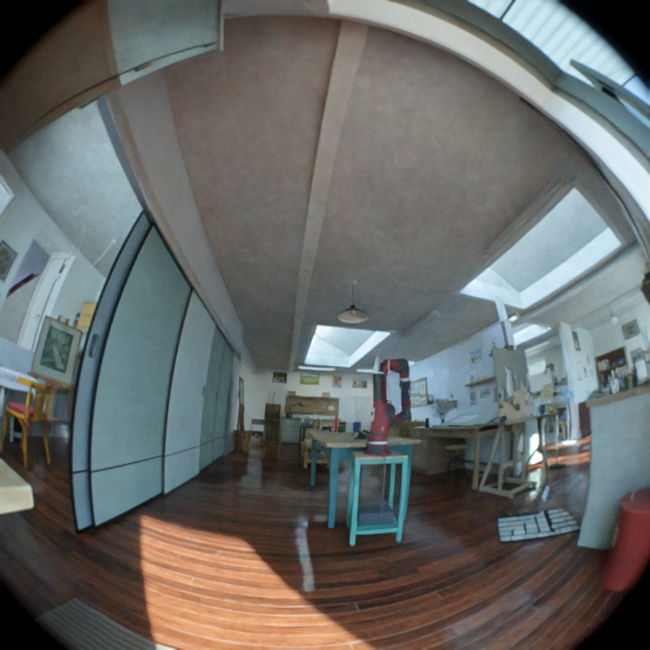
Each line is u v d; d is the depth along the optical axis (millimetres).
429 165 1395
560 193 1128
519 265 3000
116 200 1575
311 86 923
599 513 376
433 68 690
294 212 1994
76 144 845
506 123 865
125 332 1240
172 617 318
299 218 2066
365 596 638
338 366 7788
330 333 7231
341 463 4325
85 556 389
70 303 2153
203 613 406
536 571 413
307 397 8207
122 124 637
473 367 3424
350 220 2061
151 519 1064
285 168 1545
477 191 1508
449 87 781
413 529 1344
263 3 214
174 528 1062
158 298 1644
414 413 5151
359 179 1619
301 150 1392
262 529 1363
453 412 3762
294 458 4671
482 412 2889
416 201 1756
